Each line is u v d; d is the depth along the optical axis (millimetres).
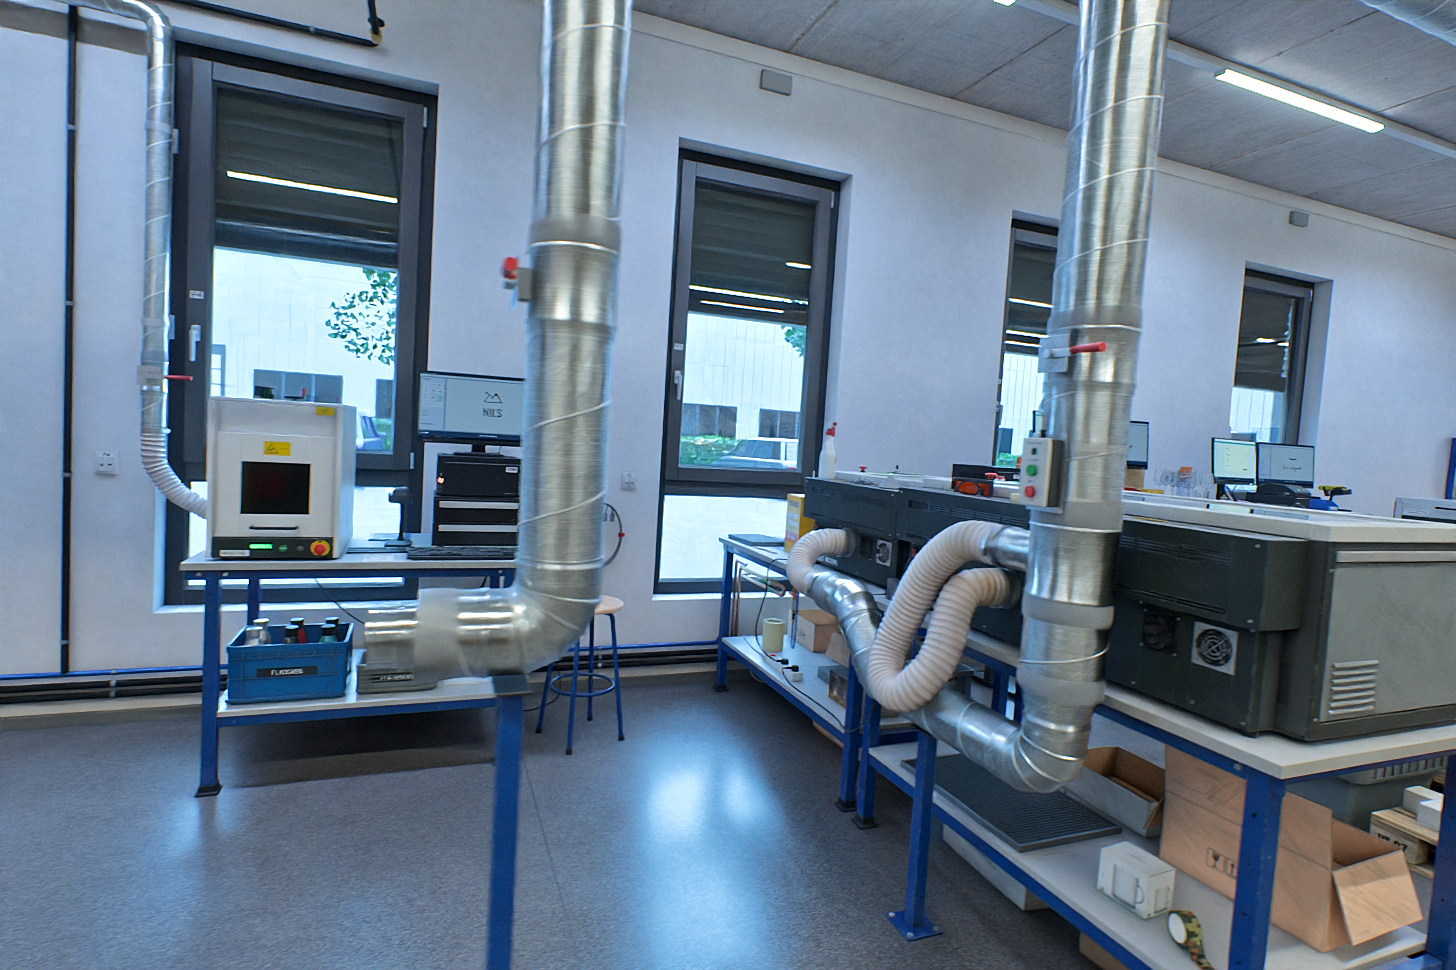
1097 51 1579
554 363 1158
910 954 2033
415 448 3663
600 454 1208
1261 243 5615
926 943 2082
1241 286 5569
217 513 2604
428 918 2059
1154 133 1566
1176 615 1645
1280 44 3706
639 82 3802
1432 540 1570
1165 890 1785
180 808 2541
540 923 2067
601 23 1139
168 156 2987
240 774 2803
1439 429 6660
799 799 2876
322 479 2716
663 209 3897
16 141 2921
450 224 3523
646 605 4024
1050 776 1661
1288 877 1750
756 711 3779
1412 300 6369
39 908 2003
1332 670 1478
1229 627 1536
